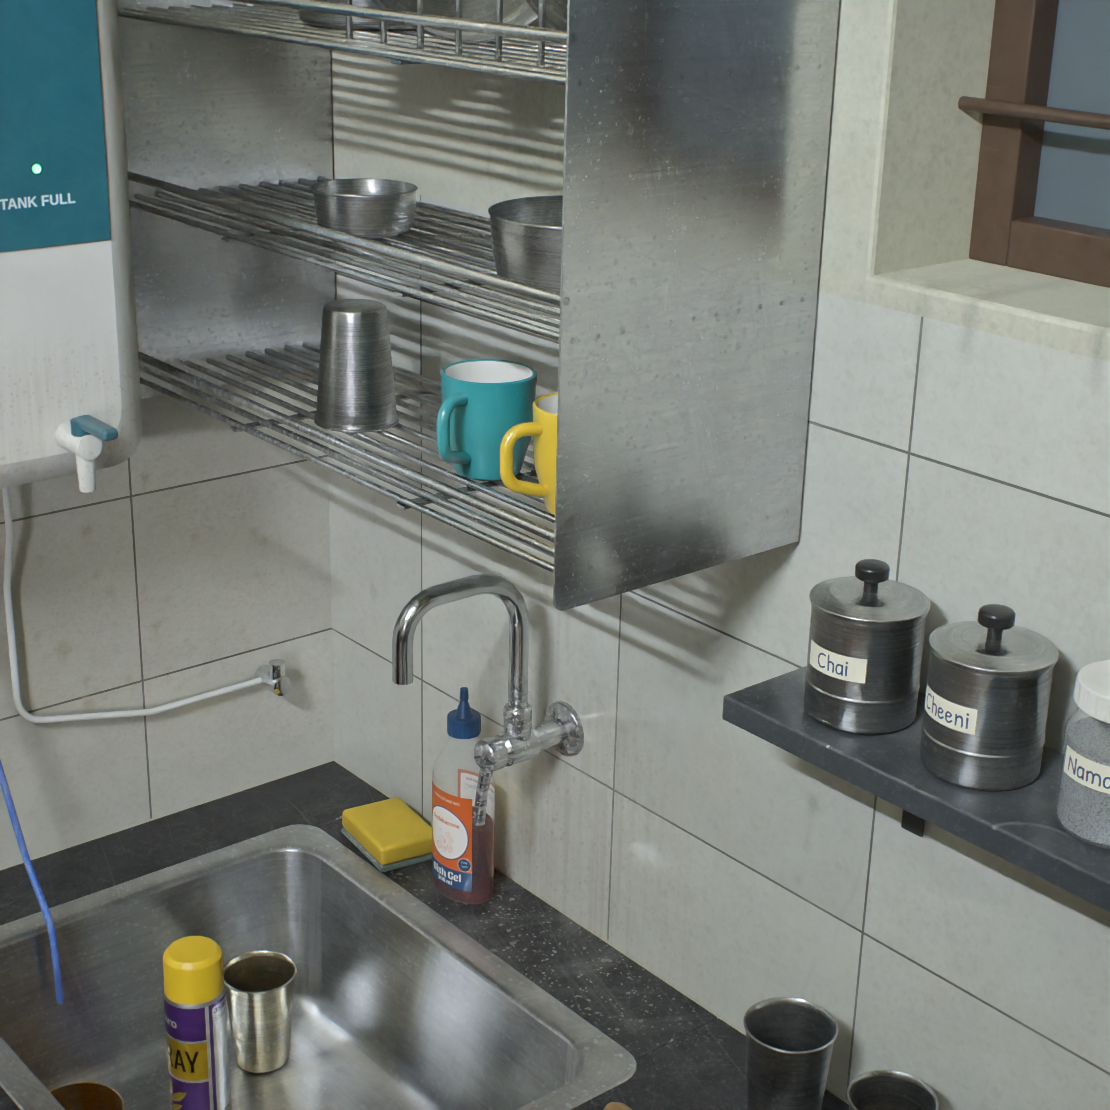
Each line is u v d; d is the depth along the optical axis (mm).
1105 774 1098
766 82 1229
